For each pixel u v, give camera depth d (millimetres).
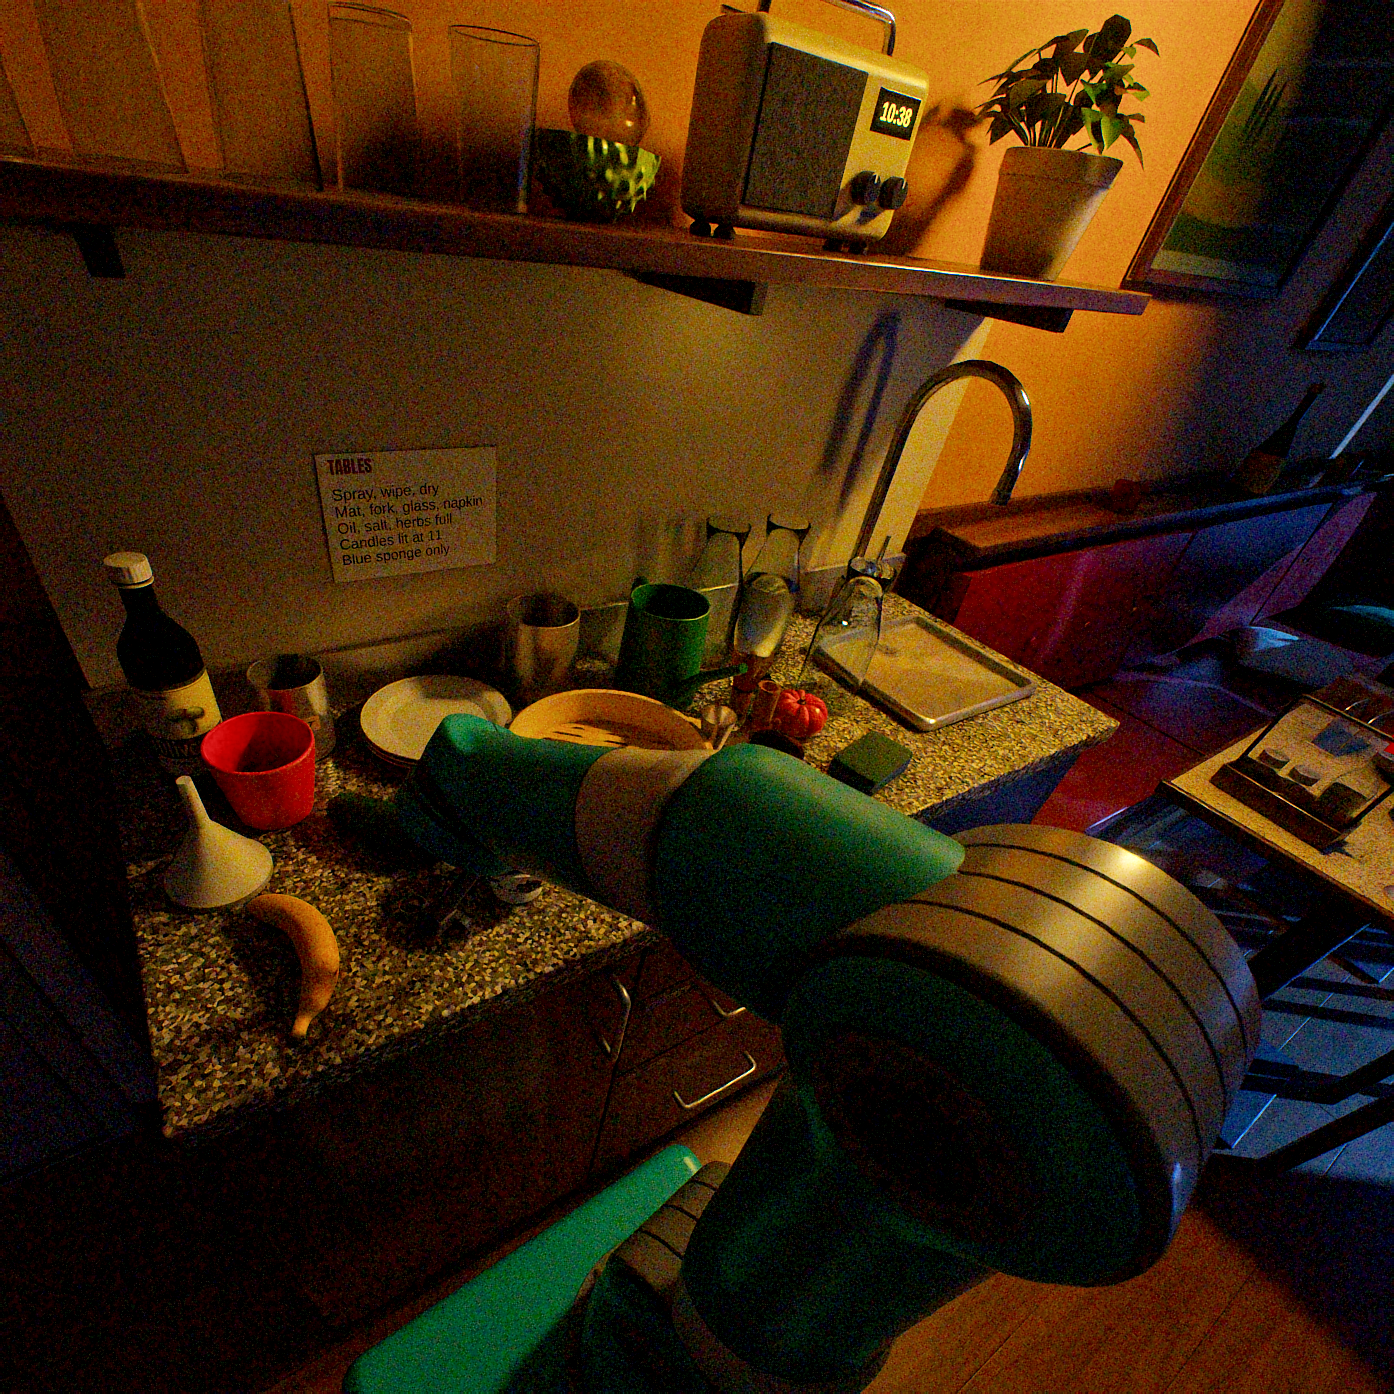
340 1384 1092
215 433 687
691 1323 296
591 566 1023
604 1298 427
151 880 688
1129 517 1623
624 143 627
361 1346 1129
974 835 189
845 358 1027
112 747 816
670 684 976
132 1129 1318
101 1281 1153
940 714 1093
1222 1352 1263
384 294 688
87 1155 1288
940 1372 1193
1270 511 2086
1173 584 1957
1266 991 1552
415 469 805
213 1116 533
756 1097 1521
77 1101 1220
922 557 1456
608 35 678
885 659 1210
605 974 777
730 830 193
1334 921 1411
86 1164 1277
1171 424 1696
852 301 972
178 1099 538
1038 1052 129
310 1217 772
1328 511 2298
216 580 771
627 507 991
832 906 172
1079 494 1633
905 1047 145
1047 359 1310
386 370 730
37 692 774
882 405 1123
